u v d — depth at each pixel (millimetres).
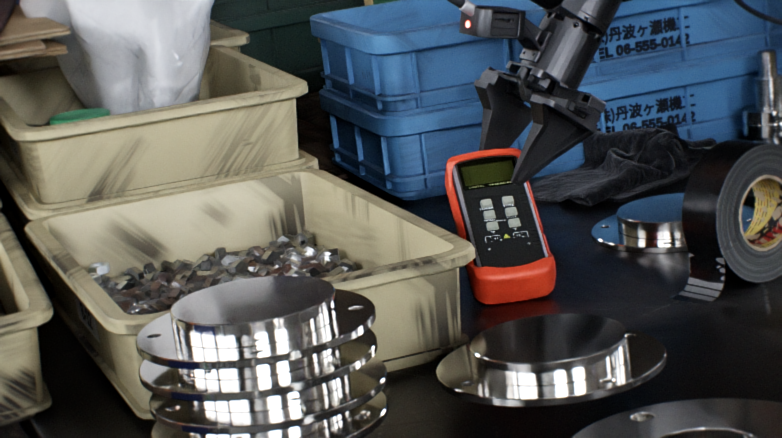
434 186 1983
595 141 2001
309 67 2782
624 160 1905
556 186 1922
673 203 1737
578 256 1677
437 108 1960
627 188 1879
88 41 1895
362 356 1211
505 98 1658
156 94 1882
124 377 1405
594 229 1742
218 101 1756
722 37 2058
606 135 1990
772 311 1446
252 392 1169
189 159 1774
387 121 1952
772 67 2013
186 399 1182
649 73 2026
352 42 1998
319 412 1181
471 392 1252
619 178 1876
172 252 1740
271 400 1195
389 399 1347
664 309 1485
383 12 2195
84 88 1973
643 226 1684
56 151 1730
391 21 2201
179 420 1198
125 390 1404
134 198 1748
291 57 2764
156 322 1269
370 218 1601
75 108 2130
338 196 1681
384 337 1396
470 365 1310
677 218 1679
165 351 1197
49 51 1777
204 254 1746
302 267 1655
